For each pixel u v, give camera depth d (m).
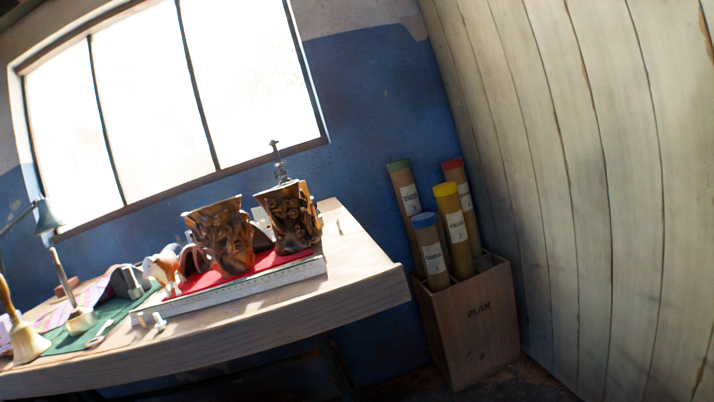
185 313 0.374
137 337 0.325
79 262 0.988
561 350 0.915
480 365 1.117
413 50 1.176
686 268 0.423
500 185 1.060
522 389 1.003
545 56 0.656
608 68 0.498
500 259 1.129
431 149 1.236
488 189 1.150
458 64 1.054
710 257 0.365
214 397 1.167
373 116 1.175
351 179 1.186
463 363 1.098
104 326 0.370
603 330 0.697
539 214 0.887
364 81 1.153
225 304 0.375
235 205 0.477
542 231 0.894
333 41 1.112
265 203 0.482
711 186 0.346
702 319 0.386
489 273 1.069
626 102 0.485
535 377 1.033
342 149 1.167
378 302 0.314
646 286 0.534
